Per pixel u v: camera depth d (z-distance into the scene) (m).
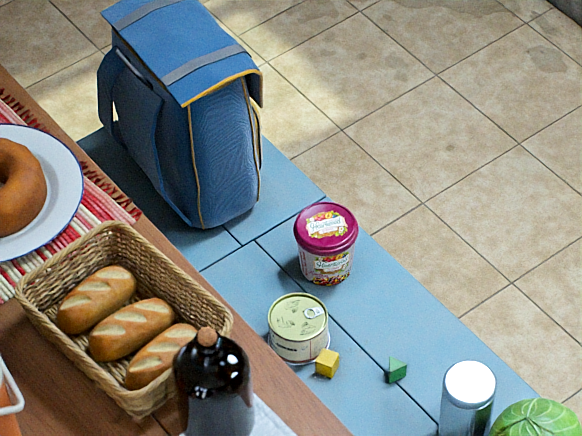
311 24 3.713
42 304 2.188
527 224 3.309
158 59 2.473
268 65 3.628
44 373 2.137
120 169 2.798
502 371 2.507
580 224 3.307
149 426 2.080
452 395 2.308
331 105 3.542
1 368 1.864
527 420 2.292
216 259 2.663
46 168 2.361
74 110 3.544
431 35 3.683
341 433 2.068
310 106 3.540
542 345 3.109
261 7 3.754
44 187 2.310
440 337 2.551
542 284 3.207
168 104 2.468
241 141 2.555
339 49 3.657
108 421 2.086
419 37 3.679
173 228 2.708
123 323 2.116
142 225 2.302
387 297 2.605
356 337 2.554
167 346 2.097
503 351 3.101
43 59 3.652
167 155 2.567
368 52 3.649
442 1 3.757
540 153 3.438
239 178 2.621
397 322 2.572
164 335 2.105
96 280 2.163
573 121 3.498
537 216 3.323
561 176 3.394
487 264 3.242
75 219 2.307
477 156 3.435
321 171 3.414
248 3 3.764
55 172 2.350
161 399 2.073
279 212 2.727
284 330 2.488
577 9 3.667
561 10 3.721
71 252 2.176
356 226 2.559
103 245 2.214
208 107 2.462
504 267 3.236
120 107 2.665
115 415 2.092
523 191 3.368
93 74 3.617
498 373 2.505
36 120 2.440
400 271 2.640
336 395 2.483
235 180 2.619
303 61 3.634
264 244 2.682
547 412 2.295
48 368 2.142
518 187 3.376
